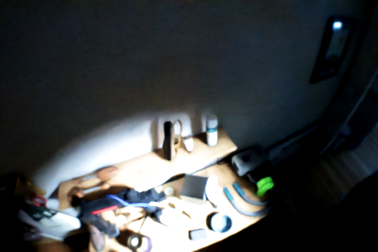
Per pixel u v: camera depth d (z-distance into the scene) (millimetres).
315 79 928
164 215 846
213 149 823
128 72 535
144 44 489
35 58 368
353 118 1631
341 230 1191
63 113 532
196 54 579
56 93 472
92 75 490
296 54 747
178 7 441
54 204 895
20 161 572
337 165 1696
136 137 757
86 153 707
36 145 562
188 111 763
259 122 1060
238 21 534
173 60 565
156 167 791
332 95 1276
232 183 1078
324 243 1166
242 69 701
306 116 1320
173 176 1138
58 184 777
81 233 1416
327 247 1129
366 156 1661
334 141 1743
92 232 864
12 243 1202
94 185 750
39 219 885
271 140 1342
